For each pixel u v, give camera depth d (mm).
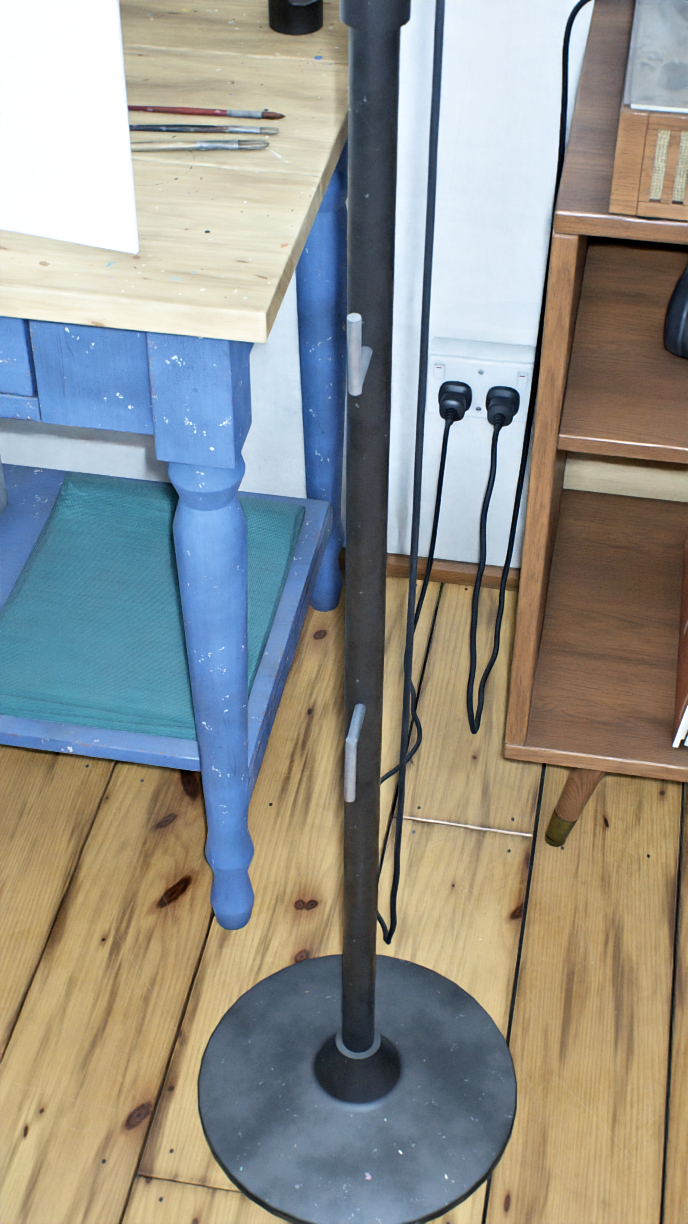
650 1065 1604
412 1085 1554
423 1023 1608
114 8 1124
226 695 1493
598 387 1482
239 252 1246
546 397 1404
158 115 1406
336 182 1689
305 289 1772
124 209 1222
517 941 1709
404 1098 1544
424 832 1814
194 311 1195
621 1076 1595
